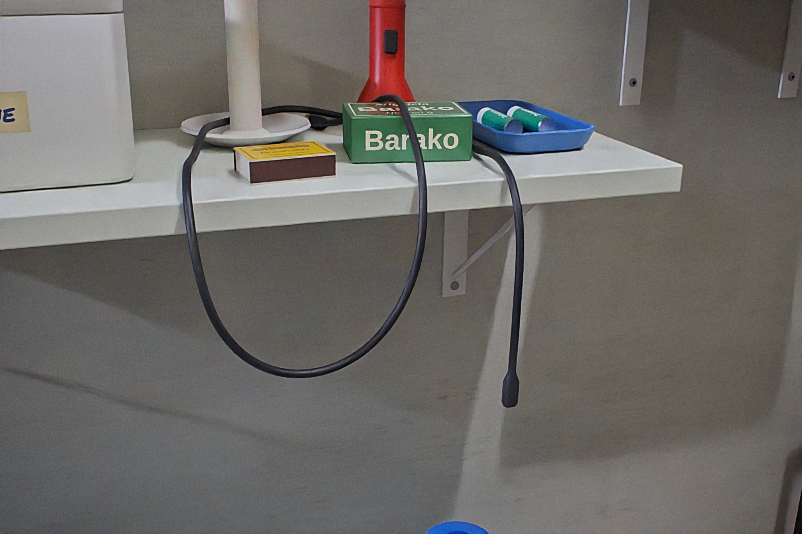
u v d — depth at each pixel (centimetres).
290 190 51.6
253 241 73.1
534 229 81.1
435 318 80.8
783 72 83.9
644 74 79.7
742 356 94.0
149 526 78.3
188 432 76.6
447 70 73.7
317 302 76.6
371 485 84.3
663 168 58.2
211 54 67.4
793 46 83.3
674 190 59.0
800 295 94.0
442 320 81.1
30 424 72.0
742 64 82.6
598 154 61.2
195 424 76.6
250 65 61.4
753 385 95.9
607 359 88.5
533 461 89.6
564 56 76.7
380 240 76.7
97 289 70.3
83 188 51.5
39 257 68.1
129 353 72.8
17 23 47.7
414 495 86.3
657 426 93.3
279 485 81.1
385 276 77.9
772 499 102.5
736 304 91.5
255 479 80.2
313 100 71.0
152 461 76.4
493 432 86.9
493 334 83.3
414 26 71.7
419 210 52.5
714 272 89.3
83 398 72.7
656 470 95.3
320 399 79.7
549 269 83.0
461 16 72.7
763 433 98.7
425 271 79.0
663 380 91.6
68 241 47.7
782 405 98.2
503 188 55.0
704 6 79.4
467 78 74.5
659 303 88.3
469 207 54.7
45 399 71.7
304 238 74.4
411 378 82.0
